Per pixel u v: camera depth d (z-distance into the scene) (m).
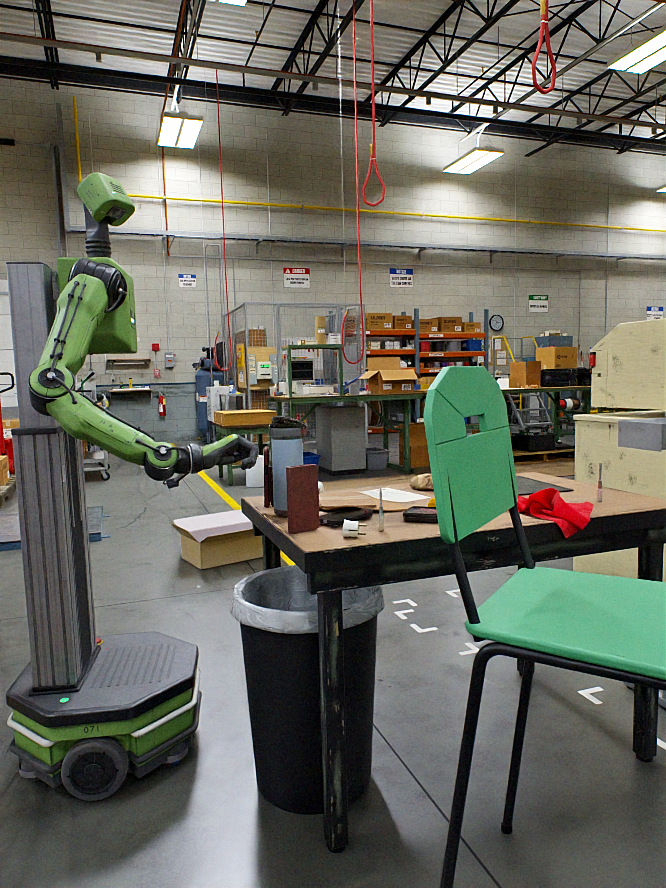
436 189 12.311
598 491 1.691
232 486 6.378
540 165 13.037
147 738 1.668
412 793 1.627
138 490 6.291
